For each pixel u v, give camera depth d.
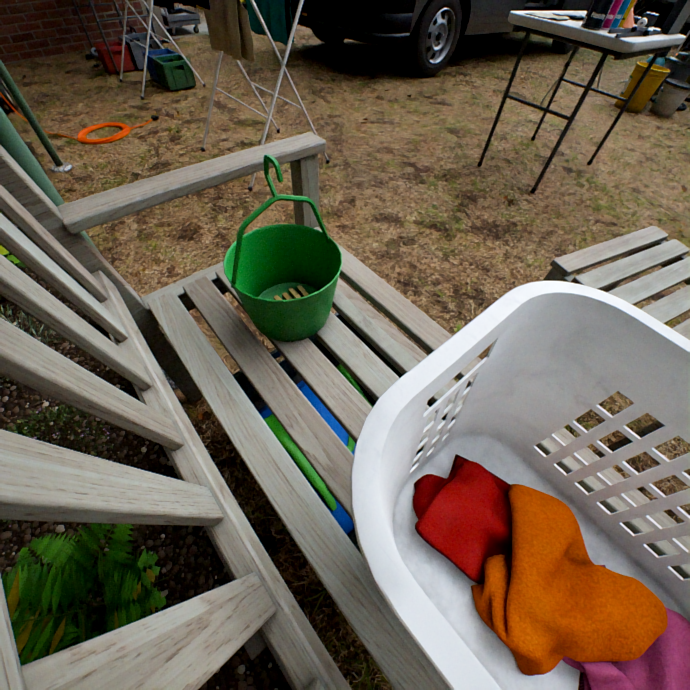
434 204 1.704
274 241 0.596
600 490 0.398
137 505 0.196
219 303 0.634
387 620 0.358
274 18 1.405
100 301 0.484
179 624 0.156
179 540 0.750
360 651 0.644
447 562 0.392
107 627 0.543
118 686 0.106
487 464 0.468
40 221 0.432
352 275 0.703
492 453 0.478
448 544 0.380
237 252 0.450
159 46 2.885
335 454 0.470
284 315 0.503
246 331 0.596
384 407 0.229
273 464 0.457
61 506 0.142
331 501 0.769
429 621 0.158
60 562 0.627
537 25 1.367
